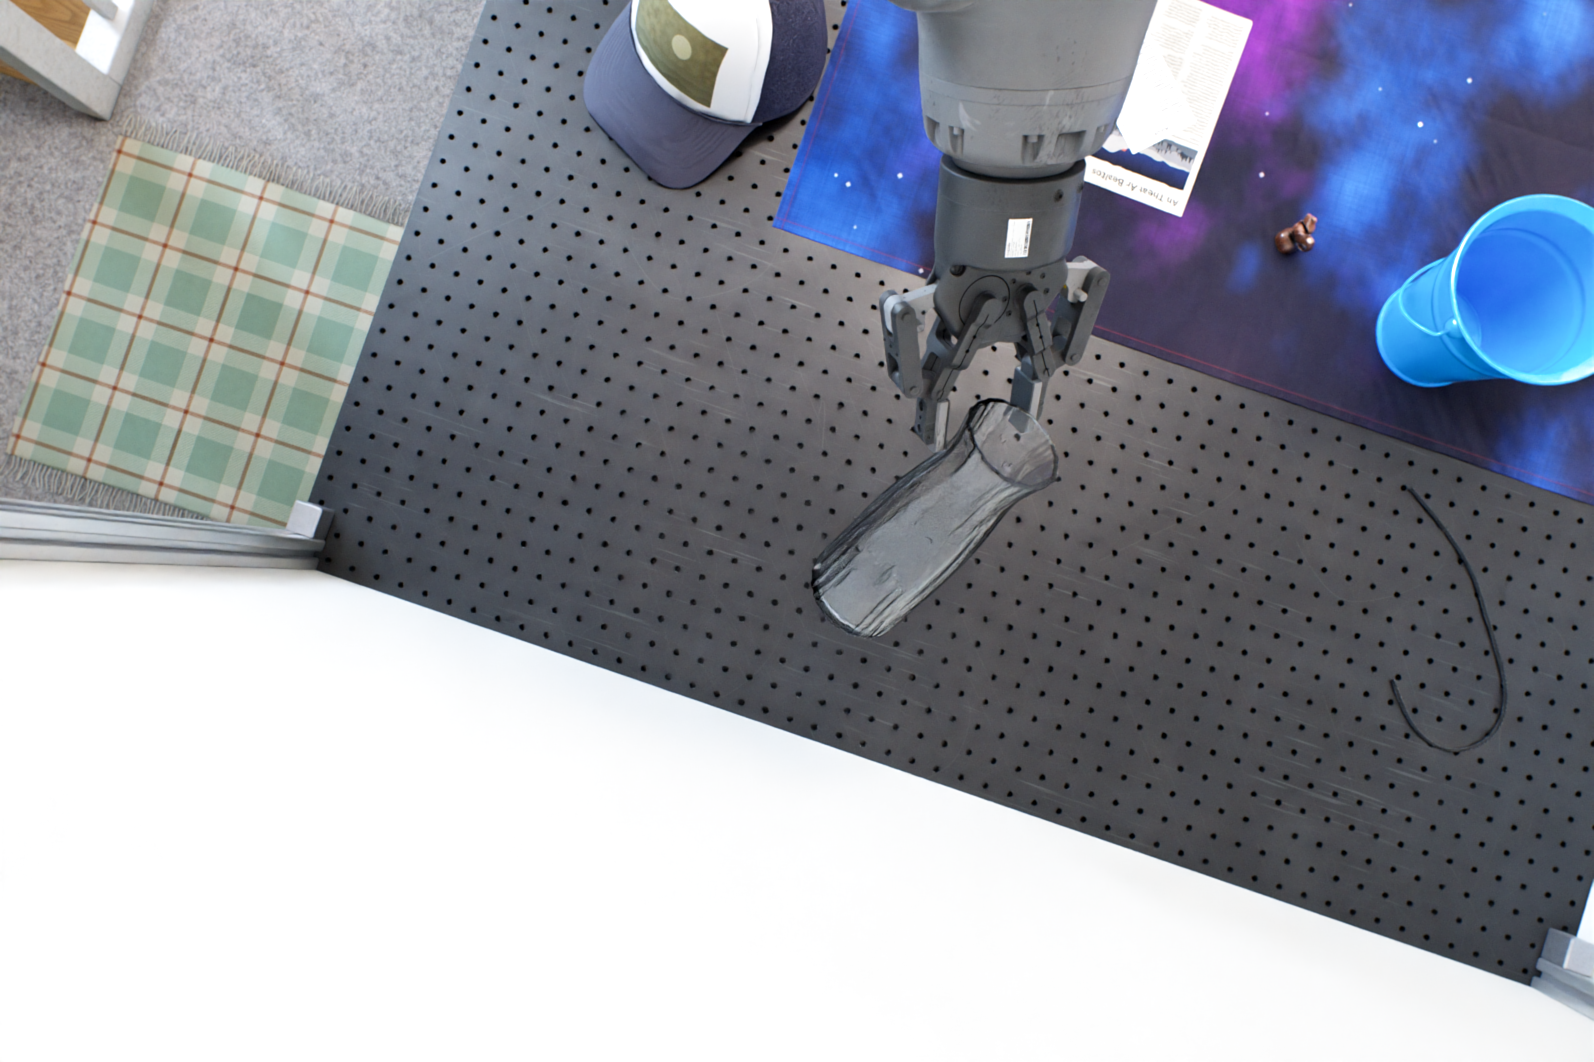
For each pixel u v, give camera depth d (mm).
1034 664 864
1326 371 874
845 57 882
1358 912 857
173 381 1625
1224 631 866
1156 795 860
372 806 340
